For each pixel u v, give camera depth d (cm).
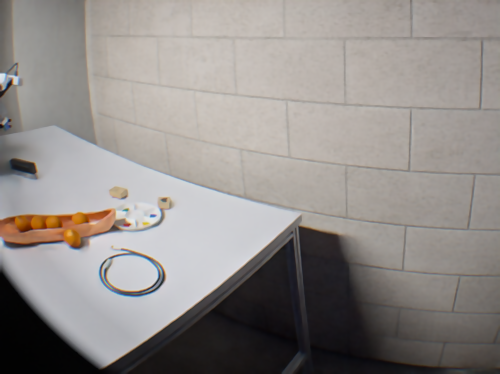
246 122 128.2
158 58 142.5
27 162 95.0
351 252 116.5
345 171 116.2
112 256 66.1
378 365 110.8
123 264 64.8
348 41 114.5
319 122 118.6
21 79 78.7
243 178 130.0
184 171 140.7
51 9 178.4
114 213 79.4
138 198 101.4
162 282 61.4
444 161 105.4
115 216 79.8
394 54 109.9
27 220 61.3
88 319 41.7
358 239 115.4
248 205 106.8
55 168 109.3
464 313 102.4
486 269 100.3
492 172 100.5
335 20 115.7
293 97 121.4
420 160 107.9
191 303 56.8
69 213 80.7
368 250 114.3
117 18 152.1
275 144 124.5
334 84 116.4
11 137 128.7
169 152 143.2
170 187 113.7
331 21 116.1
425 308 107.4
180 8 137.2
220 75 131.3
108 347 36.3
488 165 100.9
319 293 121.7
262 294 131.4
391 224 111.4
